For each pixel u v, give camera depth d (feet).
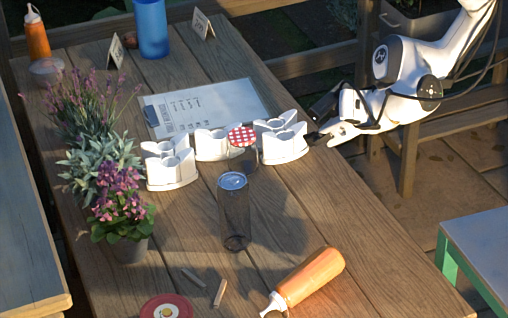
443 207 10.095
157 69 7.841
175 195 6.324
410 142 9.709
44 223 4.112
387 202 10.219
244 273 5.620
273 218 6.056
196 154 6.643
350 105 5.567
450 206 10.103
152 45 7.895
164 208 6.207
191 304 5.418
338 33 14.029
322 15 14.567
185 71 7.787
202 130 6.554
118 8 15.239
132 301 5.466
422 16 9.135
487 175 10.547
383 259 5.665
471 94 10.691
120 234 5.412
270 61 10.002
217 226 6.016
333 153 6.651
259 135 6.626
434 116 10.346
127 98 7.459
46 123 7.198
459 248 5.596
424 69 5.334
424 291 5.415
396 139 9.999
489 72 12.842
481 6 5.119
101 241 5.950
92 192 5.738
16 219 4.142
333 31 14.095
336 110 5.909
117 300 5.481
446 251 5.821
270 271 5.623
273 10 14.879
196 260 5.744
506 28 9.464
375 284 5.483
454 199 10.203
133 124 7.123
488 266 5.444
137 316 5.359
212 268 5.673
